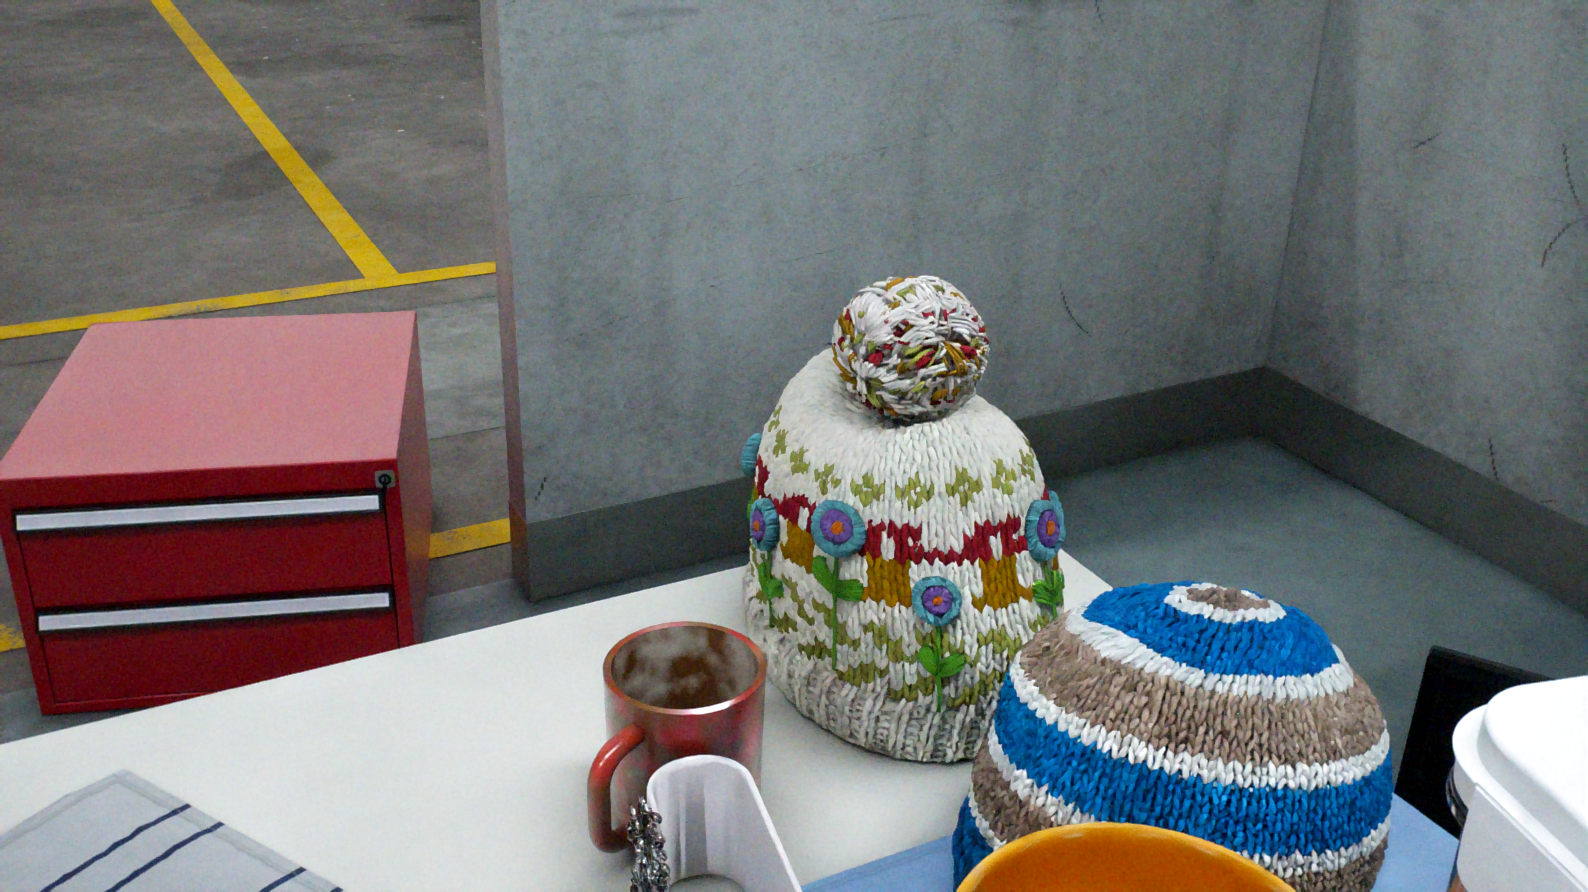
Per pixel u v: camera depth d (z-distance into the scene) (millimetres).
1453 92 2450
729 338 2331
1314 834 599
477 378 3121
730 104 2174
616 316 2223
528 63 2011
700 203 2214
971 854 690
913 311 784
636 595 972
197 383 2180
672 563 2444
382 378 2214
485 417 2950
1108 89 2487
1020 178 2474
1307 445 2872
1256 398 2955
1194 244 2718
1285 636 633
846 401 842
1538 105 2319
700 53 2121
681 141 2161
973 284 2515
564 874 737
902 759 826
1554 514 2419
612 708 721
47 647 2006
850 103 2267
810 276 2356
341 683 876
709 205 2223
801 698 849
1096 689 623
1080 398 2735
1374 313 2676
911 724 806
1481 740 396
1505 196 2399
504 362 2236
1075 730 620
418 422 2386
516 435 2250
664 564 2438
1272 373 2920
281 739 827
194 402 2121
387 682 878
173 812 767
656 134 2138
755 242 2285
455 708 857
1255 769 593
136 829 751
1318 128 2714
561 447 2267
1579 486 2374
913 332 779
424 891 724
